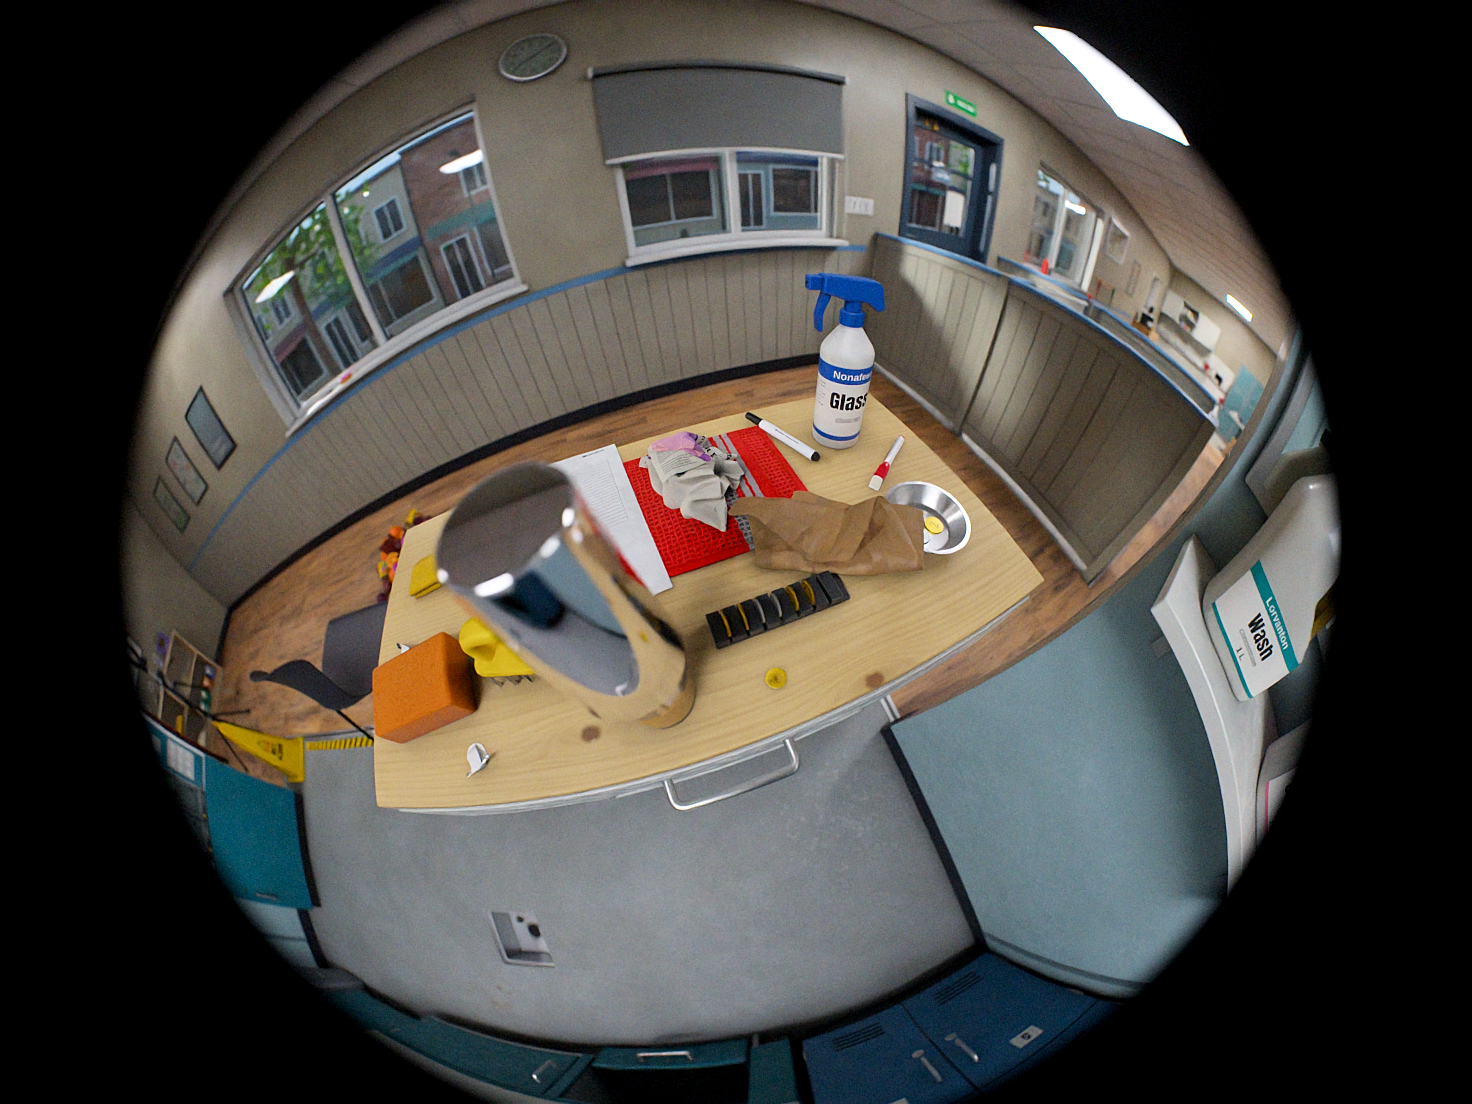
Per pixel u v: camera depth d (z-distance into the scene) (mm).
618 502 434
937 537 370
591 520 113
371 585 1496
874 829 817
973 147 1189
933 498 393
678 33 480
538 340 1677
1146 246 1566
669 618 192
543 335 1667
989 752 503
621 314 1752
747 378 2358
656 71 673
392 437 1633
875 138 1144
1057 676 343
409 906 520
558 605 102
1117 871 149
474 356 1569
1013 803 428
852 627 321
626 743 270
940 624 312
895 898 658
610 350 1900
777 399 2164
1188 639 95
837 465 455
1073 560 1292
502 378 1748
